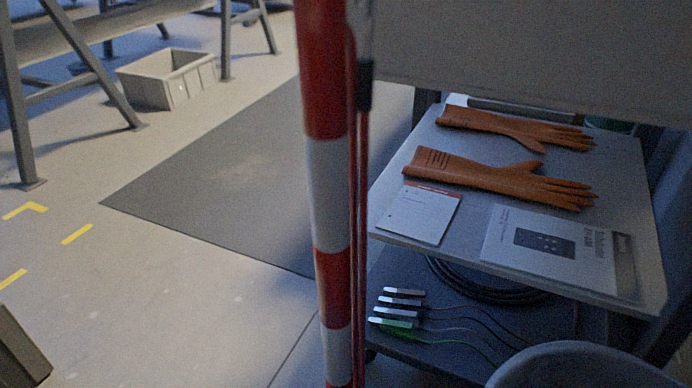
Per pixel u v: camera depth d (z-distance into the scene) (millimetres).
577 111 431
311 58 309
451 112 1022
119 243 1300
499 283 944
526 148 895
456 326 853
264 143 1790
